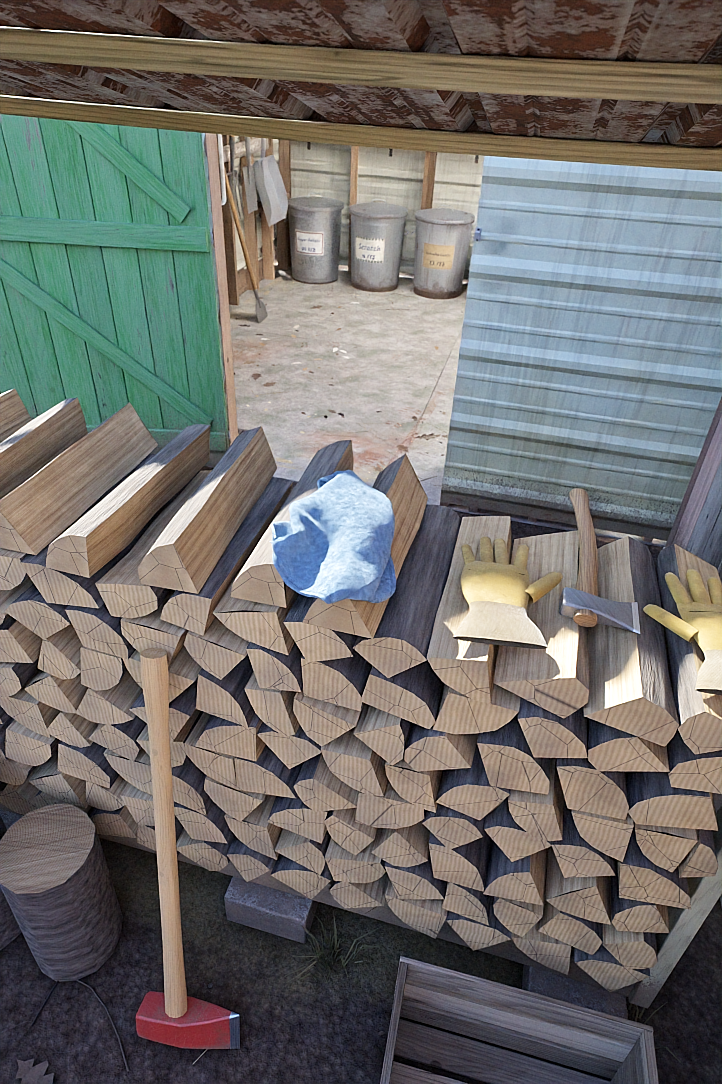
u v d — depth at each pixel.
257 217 5.642
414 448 3.538
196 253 2.682
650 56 0.550
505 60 0.580
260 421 3.719
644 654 0.996
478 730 1.056
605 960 1.307
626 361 2.537
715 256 2.285
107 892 1.478
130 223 2.626
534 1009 1.313
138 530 1.179
